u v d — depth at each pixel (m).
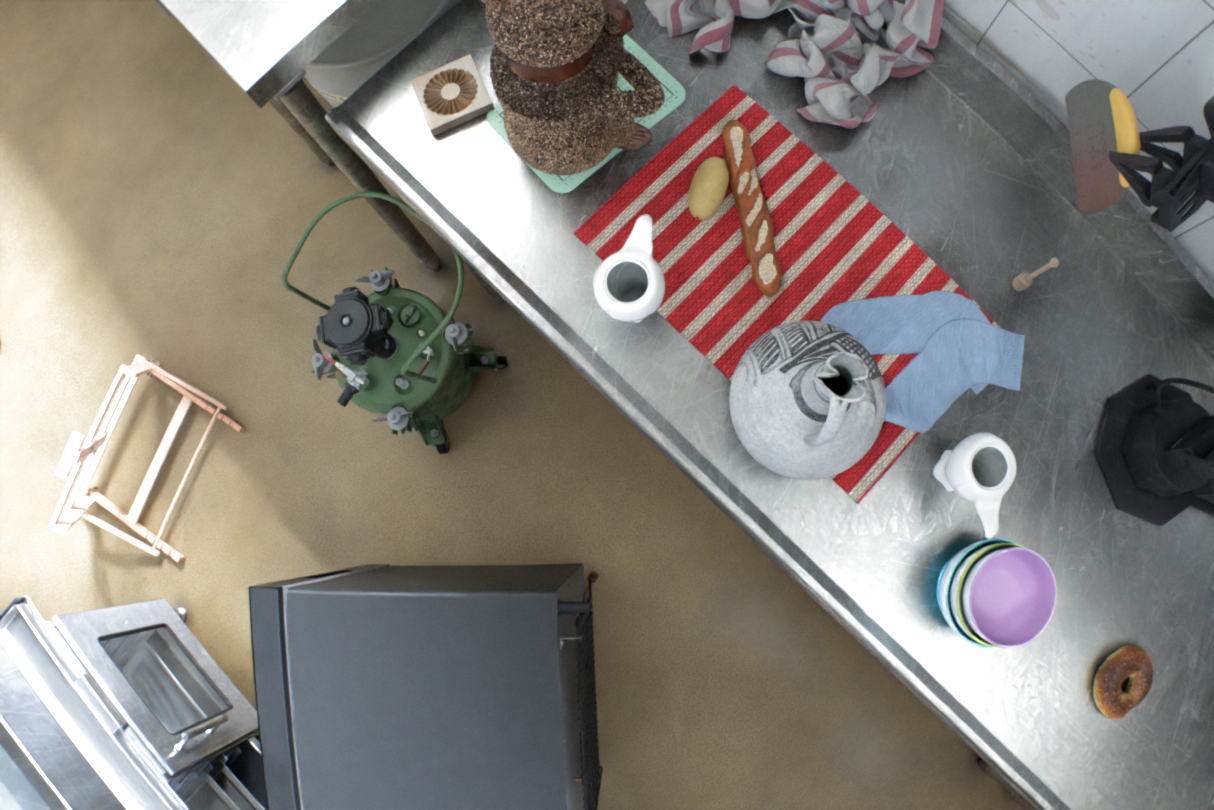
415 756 1.152
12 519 1.817
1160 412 0.872
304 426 1.860
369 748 1.153
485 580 1.389
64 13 2.080
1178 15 0.666
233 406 1.868
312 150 1.852
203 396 1.800
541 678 1.174
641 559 1.811
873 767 1.727
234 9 0.904
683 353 0.970
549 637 1.184
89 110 2.017
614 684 1.765
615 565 1.809
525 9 0.688
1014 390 0.962
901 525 0.936
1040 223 0.998
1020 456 0.948
